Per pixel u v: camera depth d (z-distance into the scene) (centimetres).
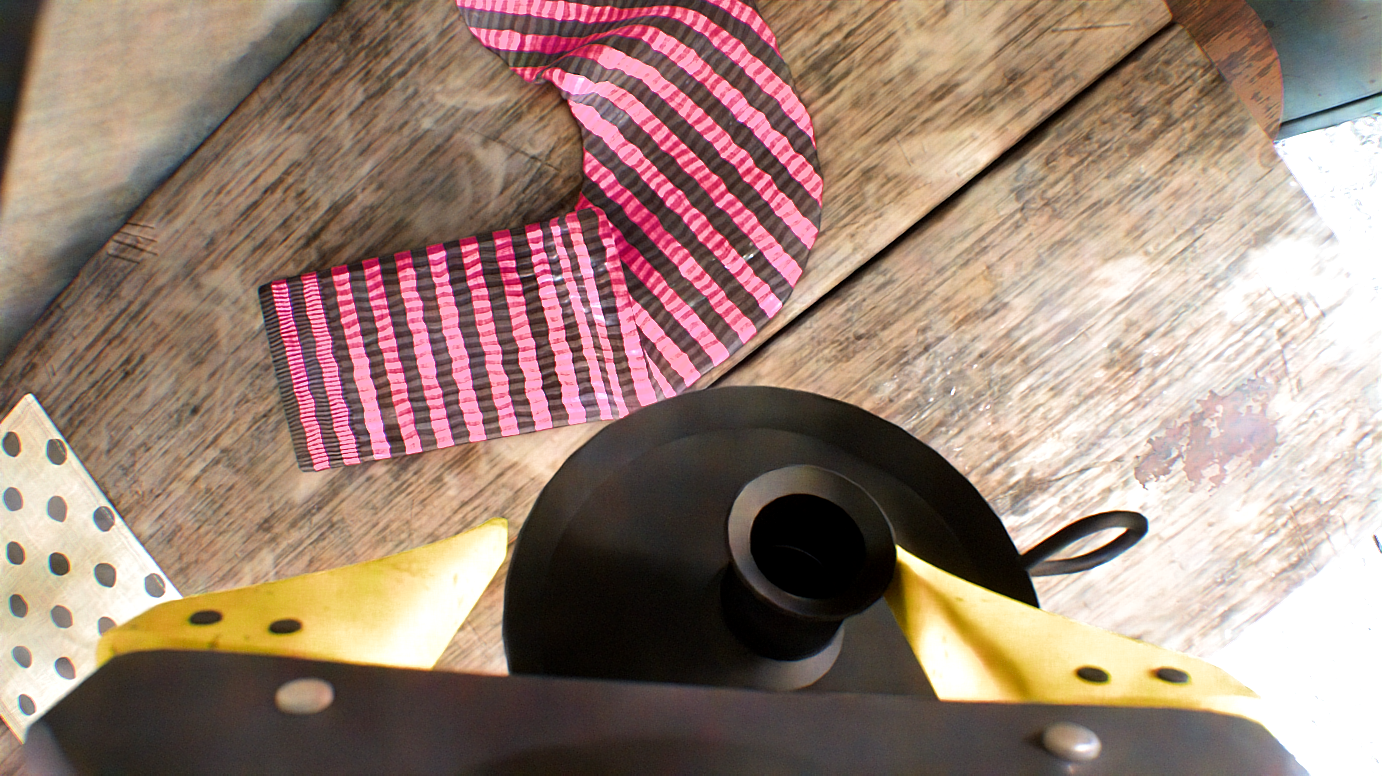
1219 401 34.3
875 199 34.9
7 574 41.1
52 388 39.7
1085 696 10.1
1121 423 34.9
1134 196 33.8
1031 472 35.5
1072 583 35.9
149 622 10.5
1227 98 33.0
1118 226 34.0
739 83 34.4
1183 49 33.0
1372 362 33.5
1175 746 8.2
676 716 8.5
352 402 37.7
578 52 32.6
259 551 39.4
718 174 35.0
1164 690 10.2
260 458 38.9
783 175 34.8
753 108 34.5
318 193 37.2
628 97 34.7
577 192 36.0
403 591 12.7
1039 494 35.6
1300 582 34.9
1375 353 33.5
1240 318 33.9
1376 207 107.4
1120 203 33.9
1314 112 76.4
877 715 8.8
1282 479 34.5
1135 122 33.5
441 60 36.0
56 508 40.3
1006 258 34.6
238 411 38.7
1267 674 116.0
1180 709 9.1
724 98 34.6
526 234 36.0
